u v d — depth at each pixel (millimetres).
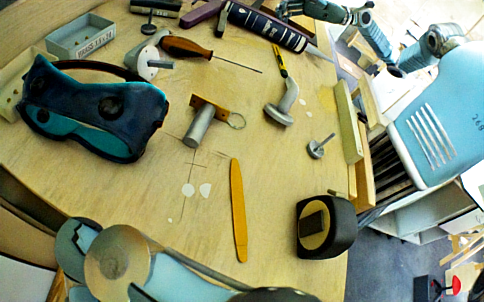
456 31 324
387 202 528
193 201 227
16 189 313
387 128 519
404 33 3584
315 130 378
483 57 249
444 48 348
